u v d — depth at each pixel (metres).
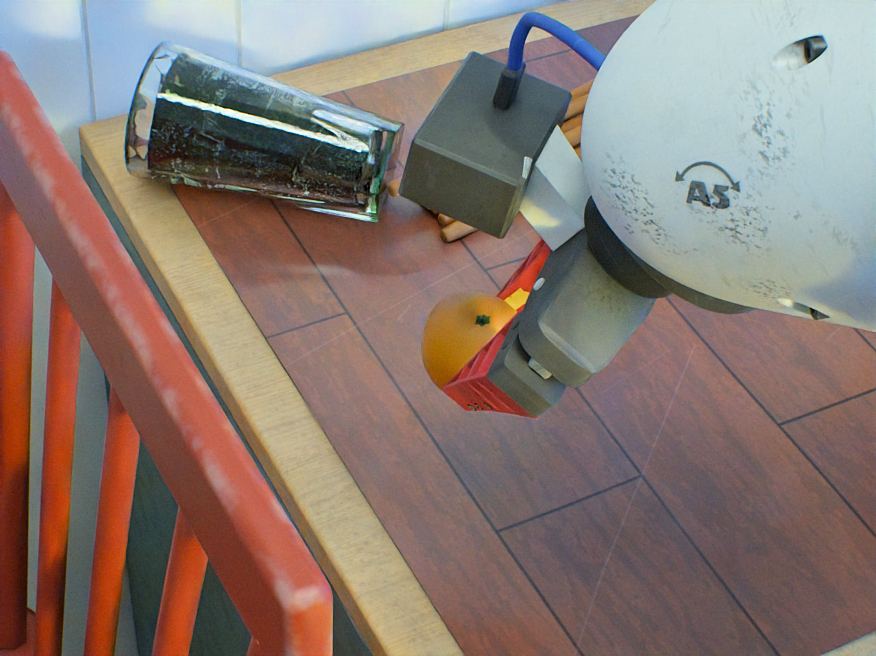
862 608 0.841
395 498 0.878
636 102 0.462
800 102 0.435
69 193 0.819
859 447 0.918
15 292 0.959
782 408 0.936
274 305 0.975
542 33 1.183
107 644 0.937
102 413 1.283
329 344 0.955
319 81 1.130
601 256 0.687
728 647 0.821
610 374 0.949
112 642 0.940
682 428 0.922
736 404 0.937
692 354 0.963
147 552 1.294
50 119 1.086
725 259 0.465
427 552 0.854
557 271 0.689
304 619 0.662
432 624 0.825
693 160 0.454
